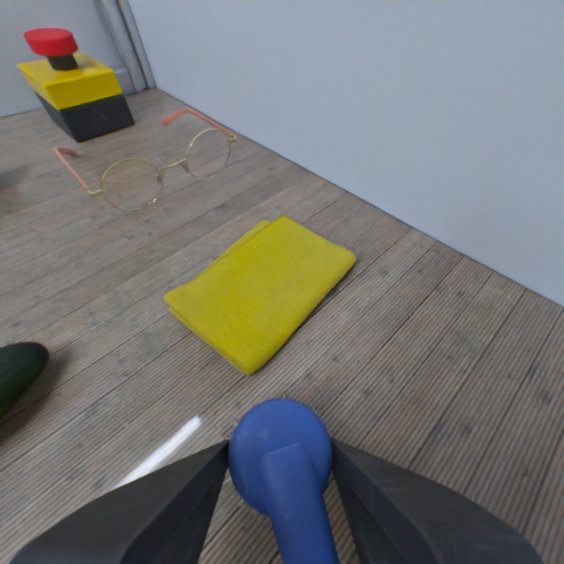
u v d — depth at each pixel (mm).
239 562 122
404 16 171
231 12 256
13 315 192
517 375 170
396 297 203
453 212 215
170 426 152
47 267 217
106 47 385
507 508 134
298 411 122
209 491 105
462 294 205
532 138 161
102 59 388
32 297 201
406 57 181
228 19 262
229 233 240
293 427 119
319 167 284
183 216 253
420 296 204
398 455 145
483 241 211
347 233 242
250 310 183
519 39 146
